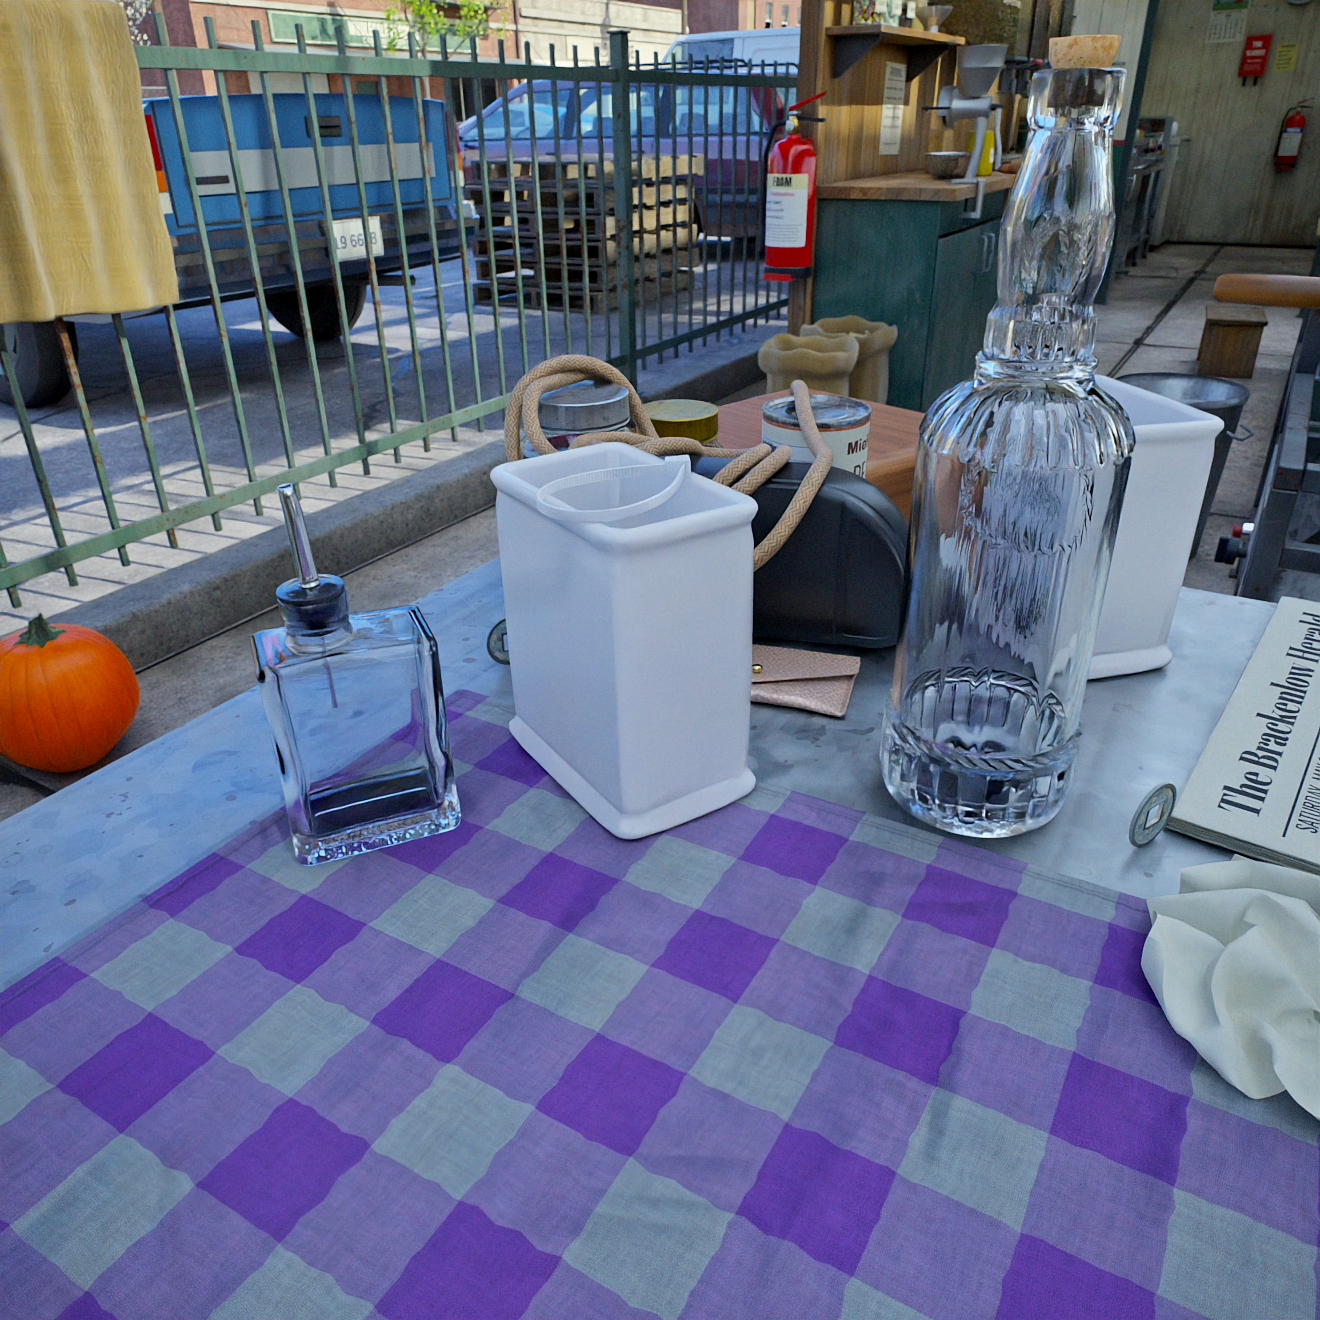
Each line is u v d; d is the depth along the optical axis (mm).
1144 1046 364
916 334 3223
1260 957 365
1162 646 605
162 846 475
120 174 2056
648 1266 297
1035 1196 314
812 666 600
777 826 480
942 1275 293
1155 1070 355
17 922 431
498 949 412
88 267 2038
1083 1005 381
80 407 2134
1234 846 457
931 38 3269
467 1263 299
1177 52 8538
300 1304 289
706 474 616
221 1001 390
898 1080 353
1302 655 604
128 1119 344
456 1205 315
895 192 3065
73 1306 290
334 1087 354
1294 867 445
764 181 3138
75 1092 354
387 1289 292
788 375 2798
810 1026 374
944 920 422
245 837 479
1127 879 444
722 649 453
